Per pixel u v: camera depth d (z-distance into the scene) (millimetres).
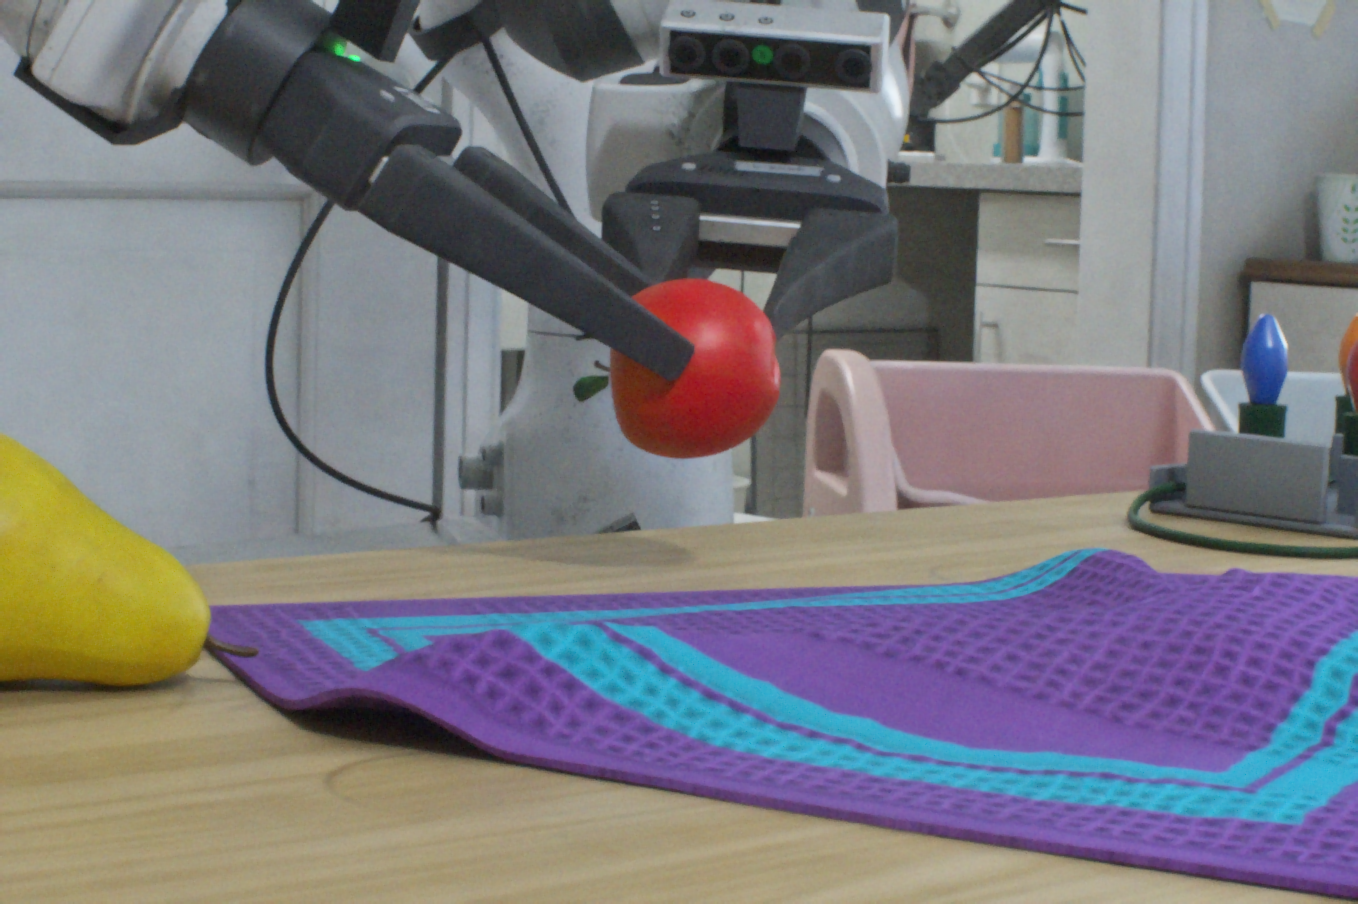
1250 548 988
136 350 2142
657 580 887
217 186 2159
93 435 2132
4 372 2088
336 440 2236
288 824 542
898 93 1178
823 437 2652
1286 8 3235
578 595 831
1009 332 3893
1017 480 2733
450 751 617
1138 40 3114
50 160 2084
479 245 828
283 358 2216
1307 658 633
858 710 628
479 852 526
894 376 2695
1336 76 3314
